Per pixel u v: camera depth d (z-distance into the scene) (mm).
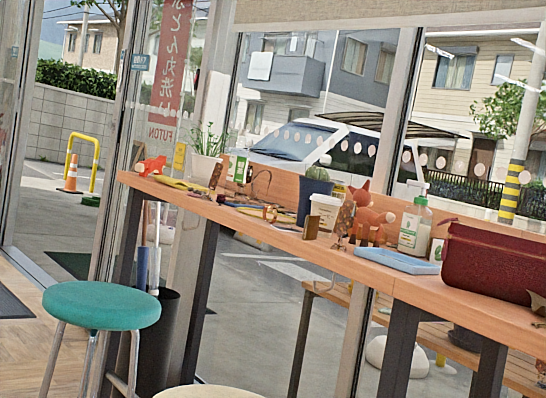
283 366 3457
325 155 7657
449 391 3670
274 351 3672
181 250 2658
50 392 2617
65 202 7476
